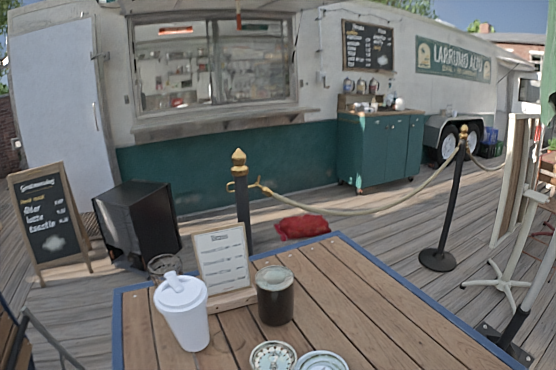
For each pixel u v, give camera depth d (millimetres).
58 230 1669
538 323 1025
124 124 2188
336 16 2575
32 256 1561
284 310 520
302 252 794
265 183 2899
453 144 3664
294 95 2682
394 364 418
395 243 2043
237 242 578
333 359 435
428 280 1596
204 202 2707
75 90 1804
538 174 1383
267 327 539
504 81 4678
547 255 705
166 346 488
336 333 509
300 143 2904
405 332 484
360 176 2793
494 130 3893
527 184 1183
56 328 1275
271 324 532
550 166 1286
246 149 2698
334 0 1765
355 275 676
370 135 2656
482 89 3997
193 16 2083
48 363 1032
